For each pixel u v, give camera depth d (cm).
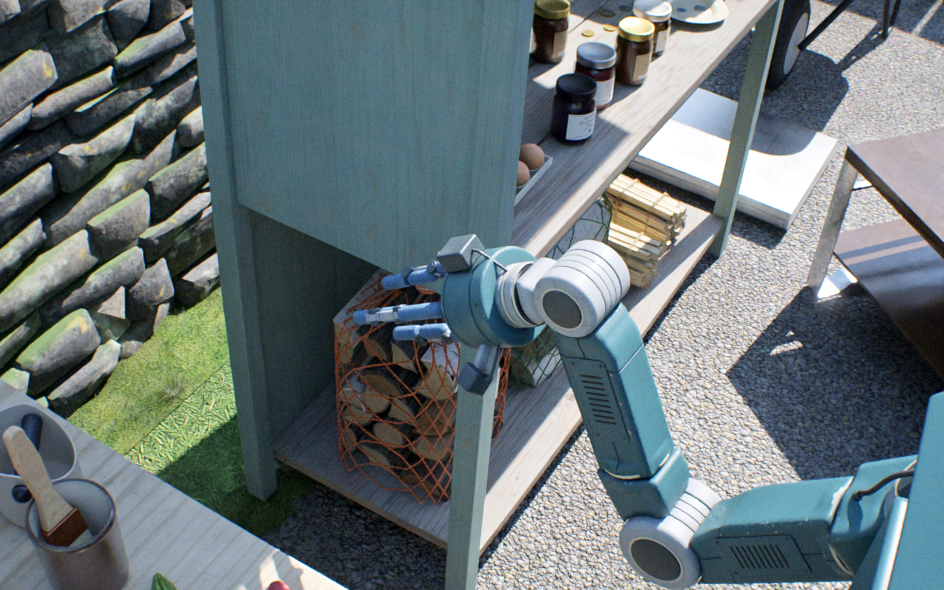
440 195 157.6
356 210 168.4
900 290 269.9
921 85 377.4
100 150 232.8
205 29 161.1
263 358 212.8
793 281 295.0
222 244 188.6
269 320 209.4
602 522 234.4
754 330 280.2
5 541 130.4
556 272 105.4
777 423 257.5
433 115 149.9
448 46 141.9
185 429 246.0
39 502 120.2
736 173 282.1
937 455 67.7
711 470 246.3
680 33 212.8
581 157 180.1
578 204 171.0
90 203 235.8
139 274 253.7
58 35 215.4
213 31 160.5
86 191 235.8
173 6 240.1
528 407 240.0
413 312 118.1
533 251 162.3
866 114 359.7
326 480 223.2
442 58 143.5
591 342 107.7
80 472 134.3
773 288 292.4
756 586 224.1
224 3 158.1
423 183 158.0
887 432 257.1
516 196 165.6
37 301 229.4
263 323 207.9
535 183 174.2
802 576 107.7
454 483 192.6
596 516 235.5
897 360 275.2
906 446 254.1
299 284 214.0
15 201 216.5
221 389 255.5
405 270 127.2
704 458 248.7
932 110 365.5
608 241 266.3
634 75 194.9
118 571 124.3
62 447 137.0
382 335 202.8
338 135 161.4
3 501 128.5
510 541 229.6
